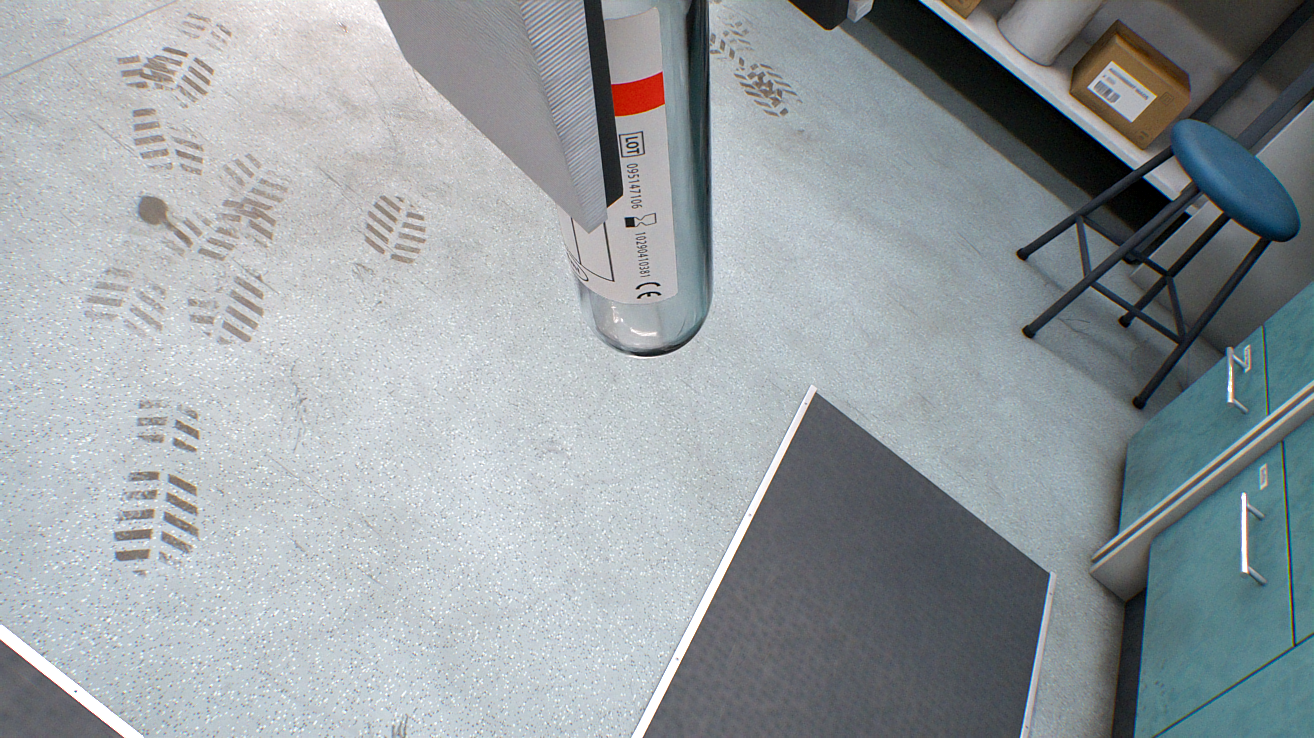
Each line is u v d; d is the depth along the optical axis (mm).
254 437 1604
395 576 1579
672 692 1679
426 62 84
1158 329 2787
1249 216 2566
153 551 1431
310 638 1464
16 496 1387
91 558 1387
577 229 107
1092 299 3134
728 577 1870
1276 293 3216
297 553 1528
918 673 1944
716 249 2417
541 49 64
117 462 1480
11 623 1294
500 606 1632
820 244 2626
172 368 1606
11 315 1531
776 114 2898
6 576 1323
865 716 1829
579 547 1764
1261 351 2392
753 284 2405
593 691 1620
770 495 2035
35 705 1251
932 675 1957
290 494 1577
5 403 1452
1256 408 2256
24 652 1279
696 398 2102
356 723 1425
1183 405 2546
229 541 1490
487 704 1528
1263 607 1819
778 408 2198
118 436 1503
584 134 73
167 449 1527
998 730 1952
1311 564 1784
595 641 1673
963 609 2098
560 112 70
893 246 2781
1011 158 3445
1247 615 1842
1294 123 3010
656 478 1932
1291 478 1990
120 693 1308
